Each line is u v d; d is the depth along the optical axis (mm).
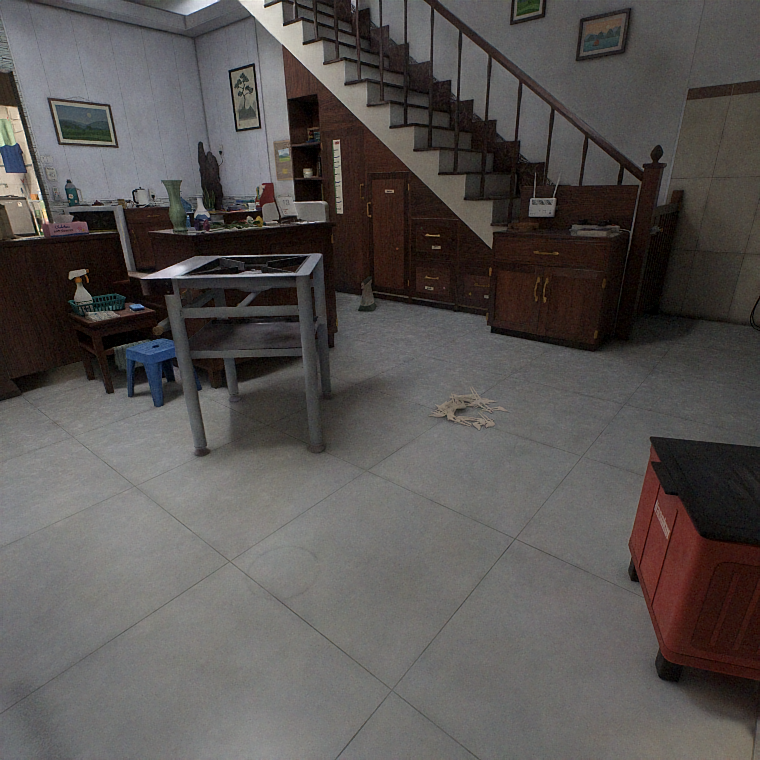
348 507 1586
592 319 2875
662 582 1016
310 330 1726
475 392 2346
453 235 3768
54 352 2596
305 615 1190
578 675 1031
